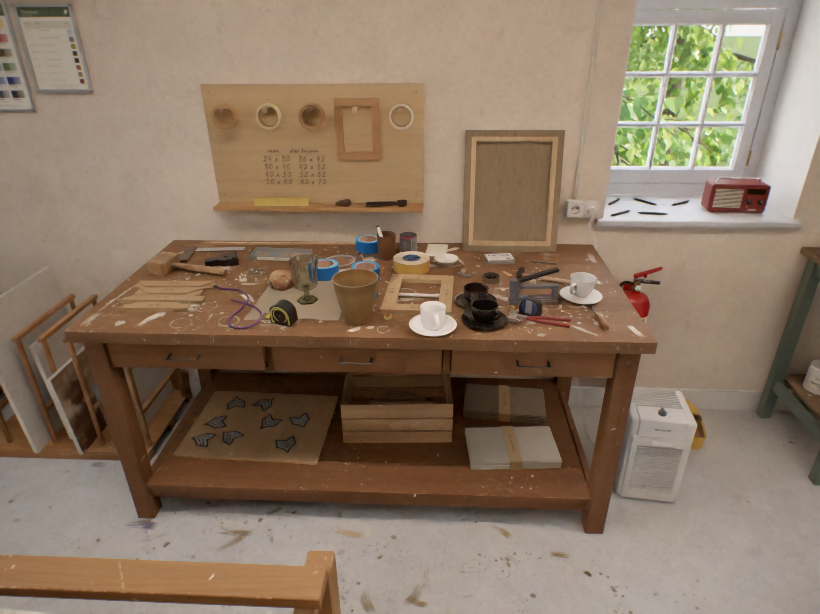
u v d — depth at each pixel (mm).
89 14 2177
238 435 2409
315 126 2271
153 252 2625
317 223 2520
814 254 2370
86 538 2171
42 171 2473
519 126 2287
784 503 2301
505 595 1944
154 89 2292
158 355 1905
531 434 2359
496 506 2170
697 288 2572
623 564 2050
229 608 1909
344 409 2298
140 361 1920
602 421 1968
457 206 2452
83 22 2191
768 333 2658
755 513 2255
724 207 2491
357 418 2328
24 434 2644
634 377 1836
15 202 2546
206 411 2560
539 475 2204
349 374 2552
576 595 1942
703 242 2471
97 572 664
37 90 2305
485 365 1858
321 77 2239
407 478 2194
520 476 2199
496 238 2418
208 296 2054
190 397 2951
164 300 1991
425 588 1970
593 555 2085
